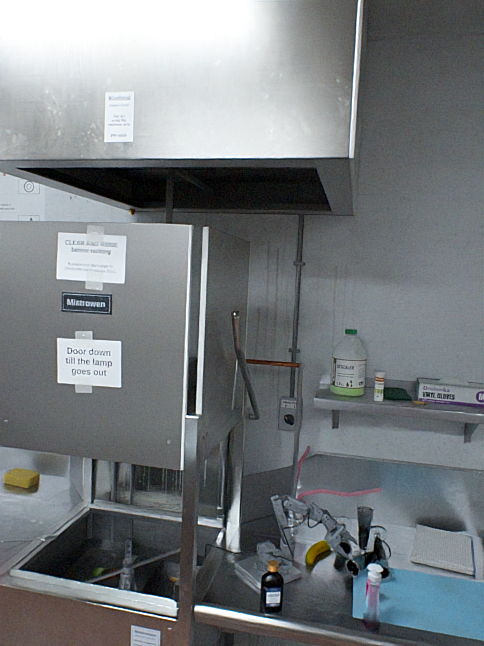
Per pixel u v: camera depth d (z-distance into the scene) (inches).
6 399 58.29
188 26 44.21
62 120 47.48
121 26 45.53
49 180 59.60
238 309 69.02
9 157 48.99
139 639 56.70
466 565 67.82
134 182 86.07
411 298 78.27
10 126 48.71
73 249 54.96
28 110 48.17
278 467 84.98
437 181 76.17
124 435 55.35
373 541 74.47
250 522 78.59
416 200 77.03
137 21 45.17
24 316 56.94
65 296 55.48
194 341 86.52
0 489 86.12
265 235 82.47
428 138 75.99
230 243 62.47
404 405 69.76
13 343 57.52
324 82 42.08
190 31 44.20
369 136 77.80
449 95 74.90
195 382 68.69
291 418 81.14
